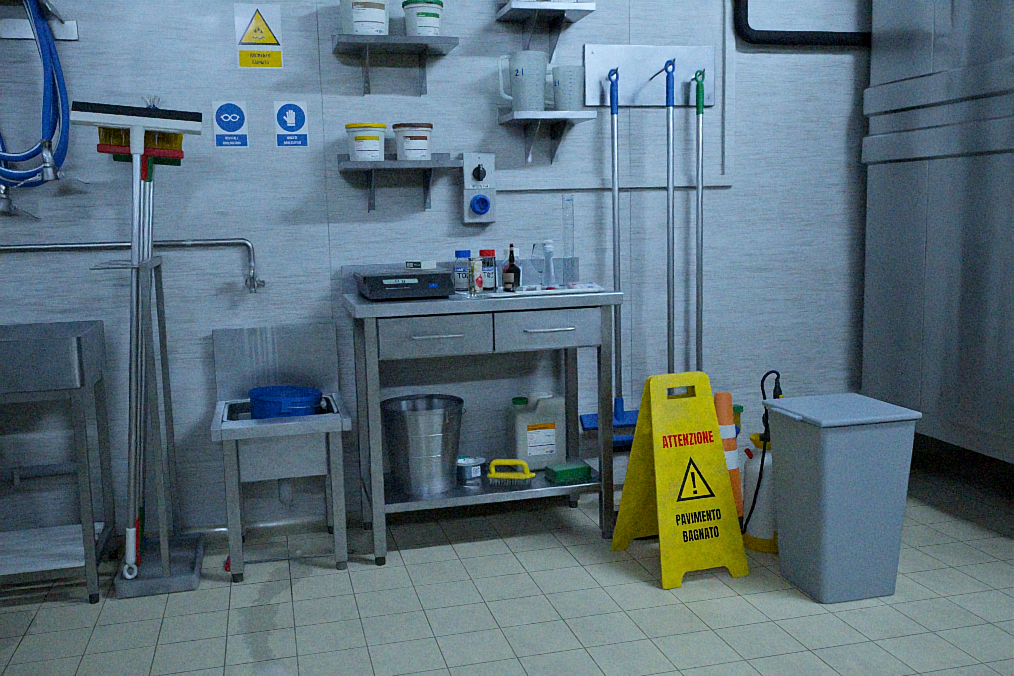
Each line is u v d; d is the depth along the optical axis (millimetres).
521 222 3490
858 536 2660
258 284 3212
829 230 3813
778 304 3797
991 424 3105
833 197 3798
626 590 2809
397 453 3131
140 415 2929
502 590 2832
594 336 3121
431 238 3414
